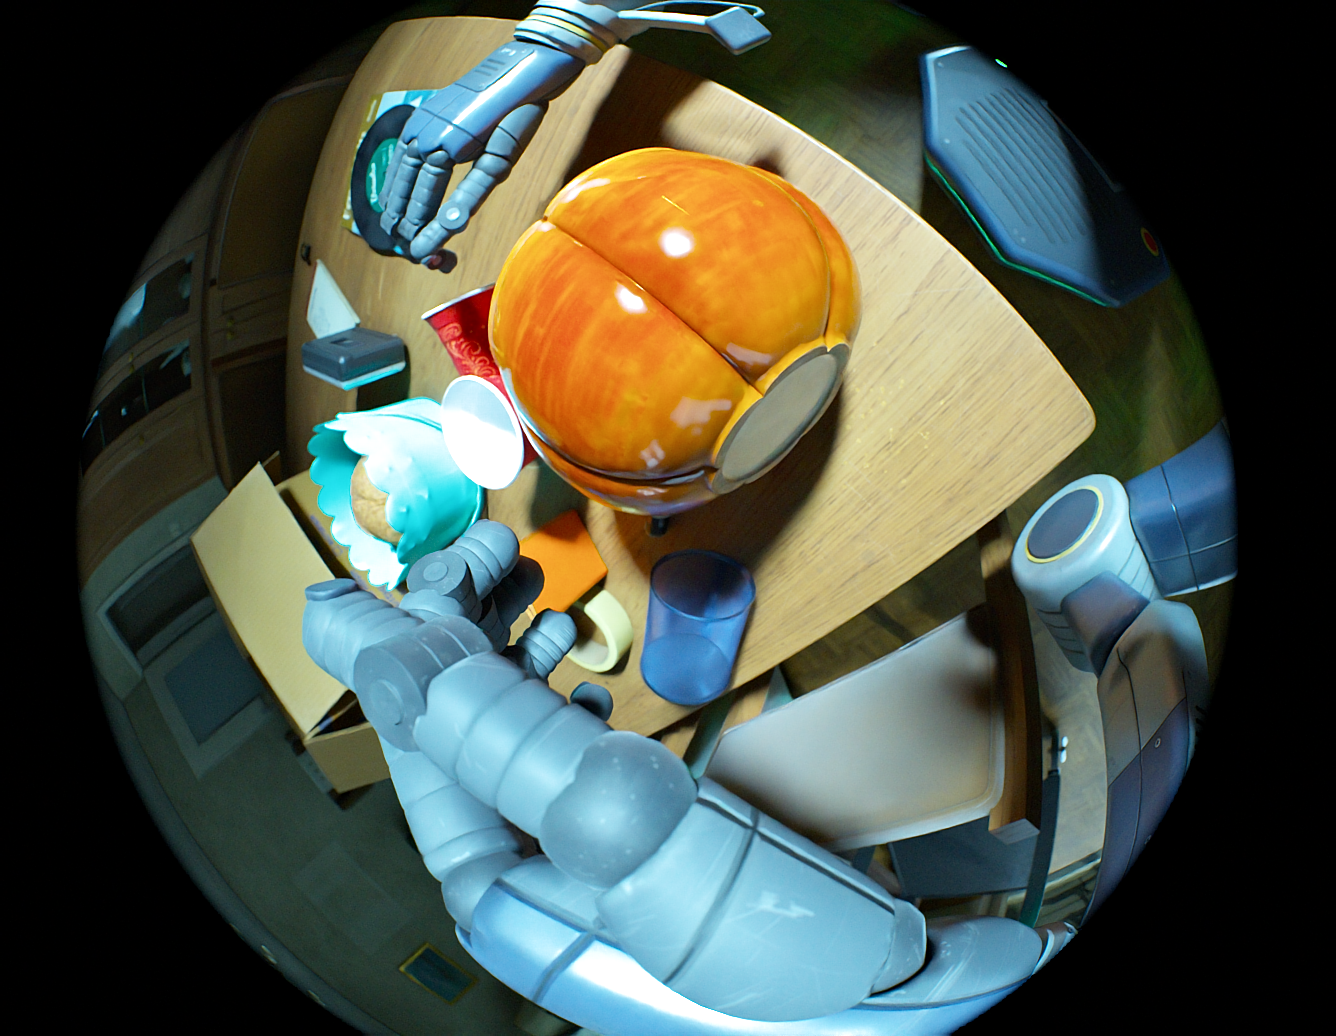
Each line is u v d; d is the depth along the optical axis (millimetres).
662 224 147
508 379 195
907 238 230
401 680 61
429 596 100
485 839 65
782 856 53
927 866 1248
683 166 154
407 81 320
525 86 183
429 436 471
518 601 132
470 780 59
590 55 186
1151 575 179
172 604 2769
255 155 364
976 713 285
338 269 508
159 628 2579
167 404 1277
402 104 329
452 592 103
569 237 164
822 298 168
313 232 507
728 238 147
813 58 649
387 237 423
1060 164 378
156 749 2014
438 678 62
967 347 242
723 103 236
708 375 164
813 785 373
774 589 393
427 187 203
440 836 64
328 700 489
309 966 1756
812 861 54
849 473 318
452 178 361
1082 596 187
